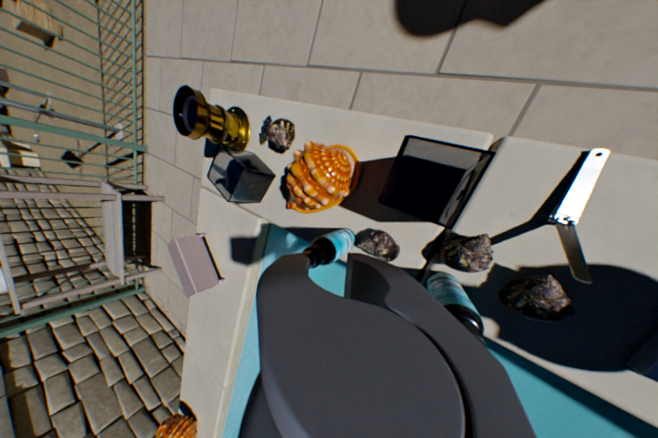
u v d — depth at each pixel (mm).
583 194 171
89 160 2490
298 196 249
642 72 438
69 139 2822
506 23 530
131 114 1727
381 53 689
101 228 2665
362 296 110
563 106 502
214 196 450
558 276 191
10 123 1102
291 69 875
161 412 1317
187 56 1223
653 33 424
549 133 520
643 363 165
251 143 367
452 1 578
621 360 178
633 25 435
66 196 1162
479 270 197
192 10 1142
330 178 219
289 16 842
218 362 549
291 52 862
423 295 72
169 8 1245
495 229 209
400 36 654
